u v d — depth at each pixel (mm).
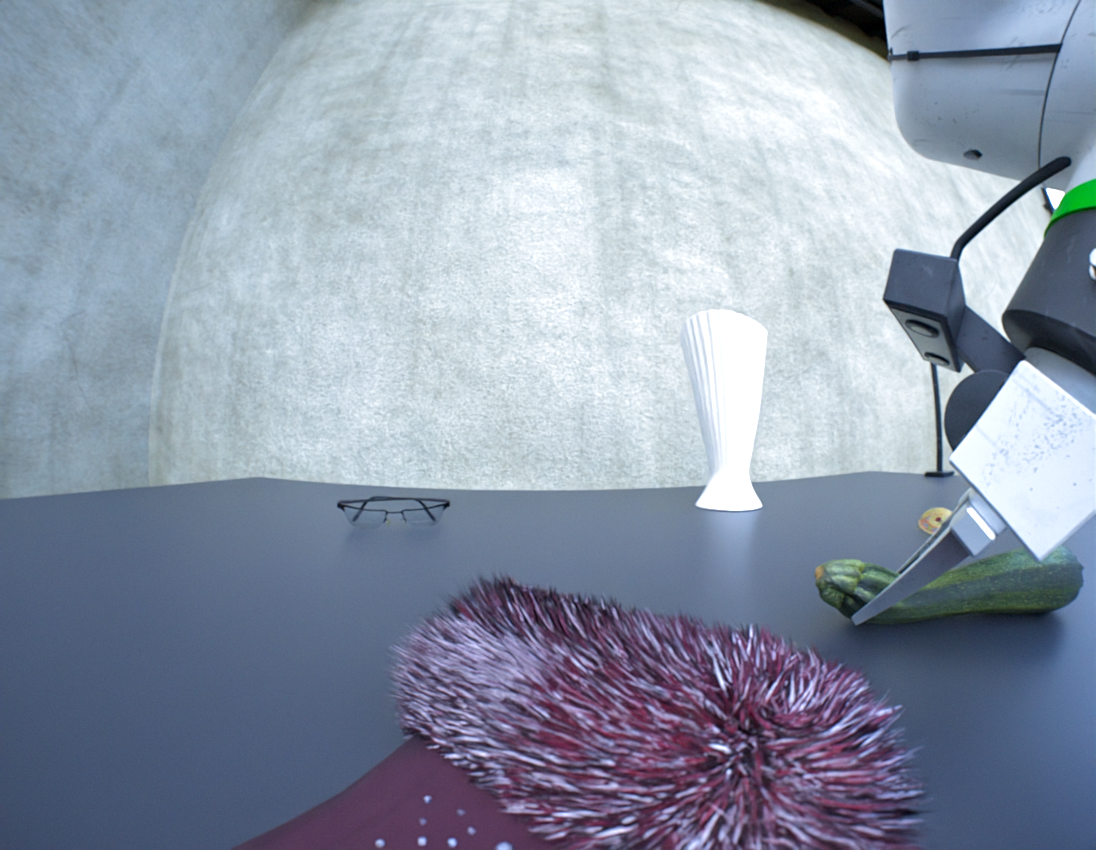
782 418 934
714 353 499
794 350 955
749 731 56
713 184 993
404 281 914
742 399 492
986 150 82
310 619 155
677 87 1035
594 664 80
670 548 327
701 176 993
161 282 821
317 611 166
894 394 969
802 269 983
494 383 902
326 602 180
